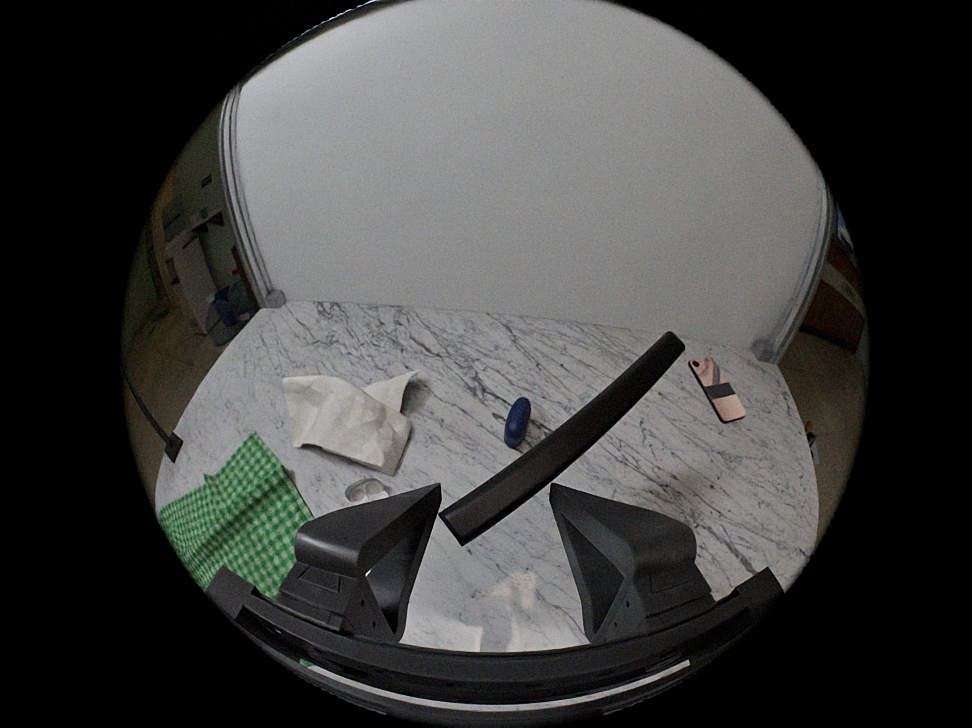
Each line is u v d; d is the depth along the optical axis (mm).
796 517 250
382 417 388
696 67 201
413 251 535
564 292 548
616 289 522
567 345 542
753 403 432
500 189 434
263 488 303
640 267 482
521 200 442
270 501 307
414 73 303
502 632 228
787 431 376
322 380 385
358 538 62
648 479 356
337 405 364
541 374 493
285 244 549
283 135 367
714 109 250
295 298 659
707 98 240
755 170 293
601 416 136
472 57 281
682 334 558
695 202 376
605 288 525
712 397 439
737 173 313
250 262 546
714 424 409
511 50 267
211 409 414
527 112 340
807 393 1300
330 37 213
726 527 285
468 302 598
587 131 345
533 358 519
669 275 478
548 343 546
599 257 487
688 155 326
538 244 491
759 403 431
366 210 484
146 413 246
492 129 366
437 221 488
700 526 296
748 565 230
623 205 414
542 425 425
